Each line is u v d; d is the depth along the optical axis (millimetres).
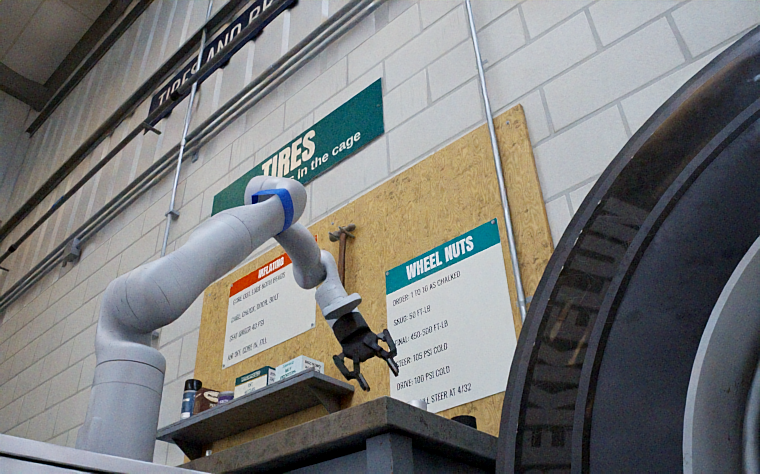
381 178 2348
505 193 1850
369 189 2369
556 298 727
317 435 1012
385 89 2567
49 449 569
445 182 2069
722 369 595
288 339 2300
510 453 694
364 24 2894
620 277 674
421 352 1846
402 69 2541
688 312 626
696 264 635
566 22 2018
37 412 3740
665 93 1658
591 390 646
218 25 4208
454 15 2449
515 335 1651
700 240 639
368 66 2725
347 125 2630
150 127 4098
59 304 4205
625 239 688
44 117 7007
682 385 606
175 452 2549
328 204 2511
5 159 6846
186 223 3330
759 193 620
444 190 2057
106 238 4070
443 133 2211
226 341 2569
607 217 720
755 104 644
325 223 2432
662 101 1655
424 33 2539
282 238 1387
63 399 3541
